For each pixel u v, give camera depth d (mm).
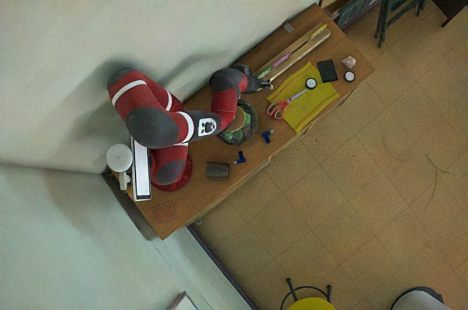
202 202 1720
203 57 1475
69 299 915
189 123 1103
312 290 2519
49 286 878
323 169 2590
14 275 783
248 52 1765
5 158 1044
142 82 1025
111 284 1172
